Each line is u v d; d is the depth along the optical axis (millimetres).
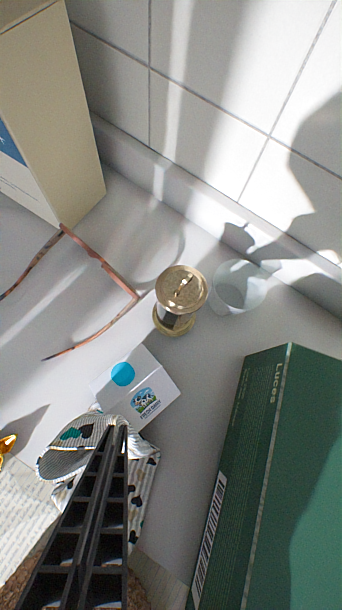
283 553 169
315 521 177
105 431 155
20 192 324
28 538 247
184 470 276
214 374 312
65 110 247
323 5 161
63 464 175
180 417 293
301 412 200
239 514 200
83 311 325
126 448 144
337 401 205
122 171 394
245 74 215
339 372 213
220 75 227
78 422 181
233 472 237
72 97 245
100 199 382
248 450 223
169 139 318
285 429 195
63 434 170
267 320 341
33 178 264
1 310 317
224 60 217
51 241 327
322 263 307
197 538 257
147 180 374
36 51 196
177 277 240
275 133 237
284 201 286
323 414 201
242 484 212
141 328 324
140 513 255
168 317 267
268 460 188
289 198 280
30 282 332
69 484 253
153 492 267
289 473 185
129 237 366
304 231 301
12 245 347
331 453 192
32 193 302
